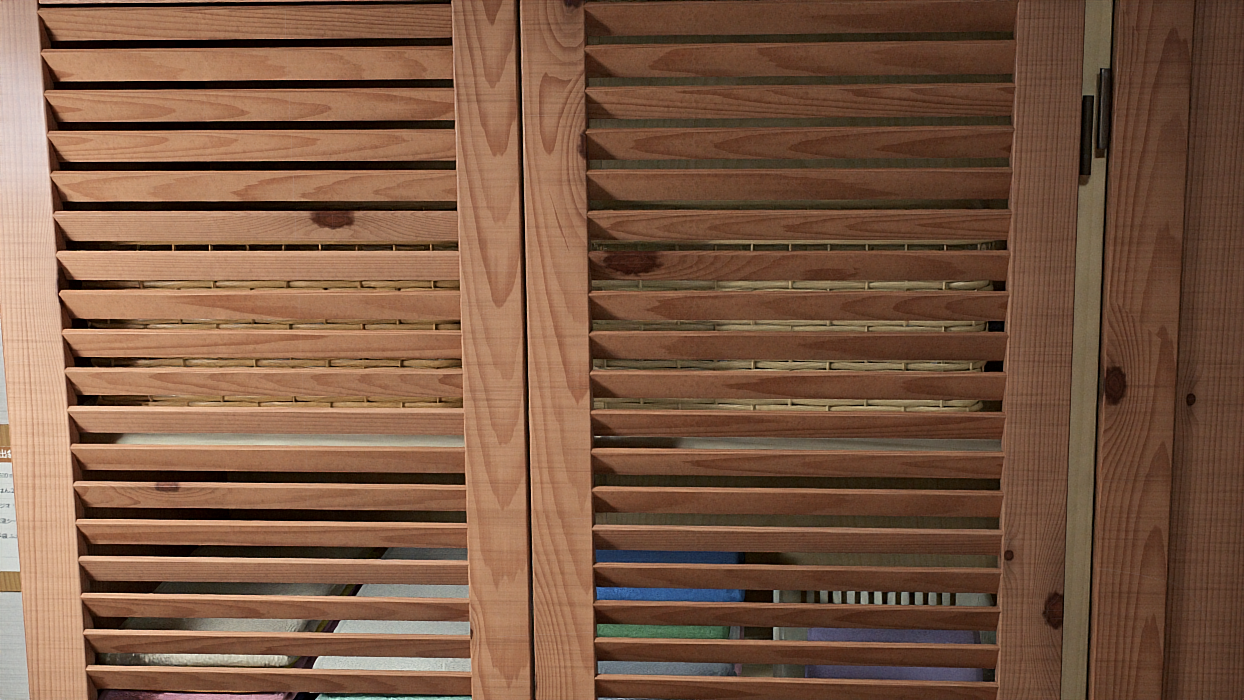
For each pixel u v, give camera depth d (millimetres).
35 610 1542
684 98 1420
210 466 1520
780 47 1402
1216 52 1382
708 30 1418
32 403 1507
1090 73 1410
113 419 1511
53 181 1474
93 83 1663
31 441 1514
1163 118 1388
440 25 1430
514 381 1470
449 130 1437
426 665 1615
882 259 1429
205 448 1503
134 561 1527
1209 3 1376
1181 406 1436
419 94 1433
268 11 1429
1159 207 1401
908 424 1456
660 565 1491
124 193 1479
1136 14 1375
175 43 1889
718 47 1406
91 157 1478
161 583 1799
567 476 1481
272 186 1463
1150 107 1387
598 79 1948
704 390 1470
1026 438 1444
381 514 2062
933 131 1404
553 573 1498
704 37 1930
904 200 1733
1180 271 1409
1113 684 1477
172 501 1526
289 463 1510
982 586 1482
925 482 2003
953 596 2025
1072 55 1385
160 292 1481
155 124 1828
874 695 1506
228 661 1613
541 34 1415
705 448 1524
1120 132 1393
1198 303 1419
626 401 1555
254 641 1536
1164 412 1431
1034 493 1452
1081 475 1471
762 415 1458
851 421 1457
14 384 1505
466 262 1454
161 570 1534
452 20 1419
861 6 1392
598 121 1957
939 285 1501
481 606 1509
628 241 1512
